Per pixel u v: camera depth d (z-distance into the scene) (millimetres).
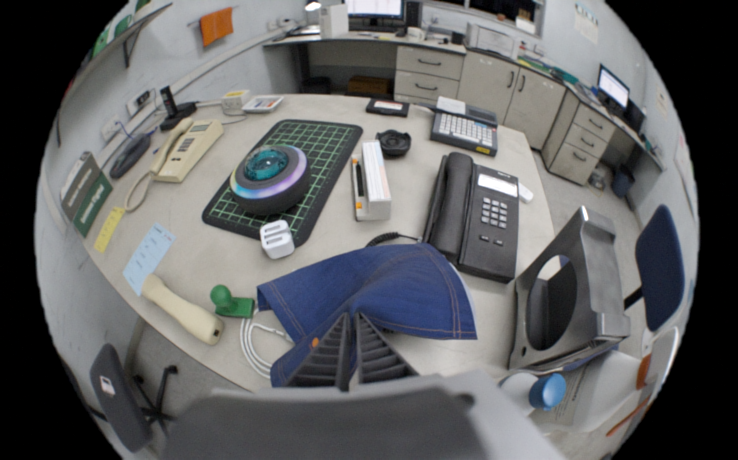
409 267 250
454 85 1379
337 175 473
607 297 152
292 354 205
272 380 195
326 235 399
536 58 1420
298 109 647
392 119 604
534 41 1304
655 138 838
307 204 432
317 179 467
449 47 1210
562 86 1204
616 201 1523
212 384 830
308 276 335
